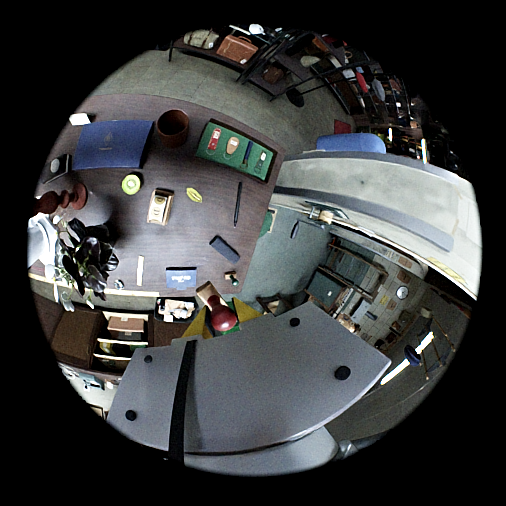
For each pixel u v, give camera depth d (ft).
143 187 0.791
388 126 3.642
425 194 0.369
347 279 8.824
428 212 0.372
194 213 1.153
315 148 5.051
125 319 3.100
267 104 3.027
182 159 0.873
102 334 1.981
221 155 1.018
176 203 1.021
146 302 3.878
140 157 0.582
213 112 0.764
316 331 0.179
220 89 2.079
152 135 0.615
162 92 1.314
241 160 1.135
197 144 0.871
